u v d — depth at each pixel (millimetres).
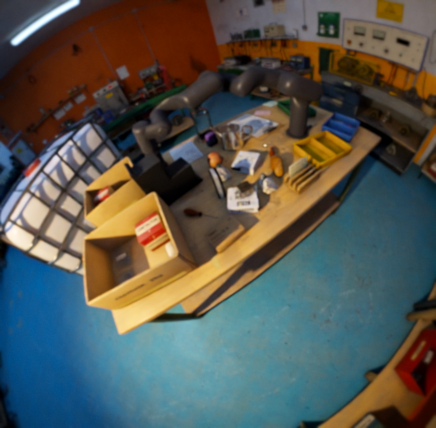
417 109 770
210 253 542
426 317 516
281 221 549
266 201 606
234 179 699
